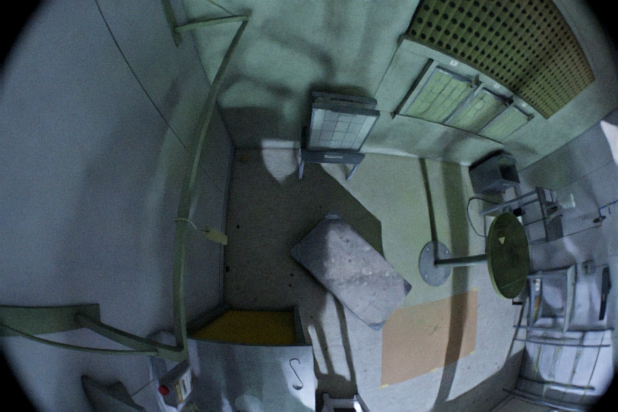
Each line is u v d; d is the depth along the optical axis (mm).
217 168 1364
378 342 1441
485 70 801
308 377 580
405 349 1436
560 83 543
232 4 563
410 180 1910
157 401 378
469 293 1645
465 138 1569
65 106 178
